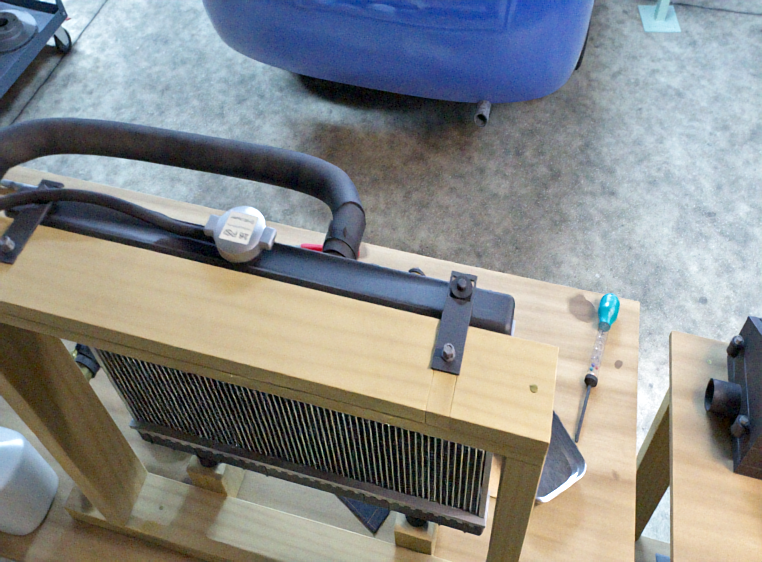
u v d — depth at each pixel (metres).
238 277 0.650
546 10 1.993
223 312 0.628
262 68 3.134
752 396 1.048
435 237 2.561
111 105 3.018
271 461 1.002
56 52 3.238
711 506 1.056
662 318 2.334
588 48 3.156
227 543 1.068
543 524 1.111
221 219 0.670
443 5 1.984
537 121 2.894
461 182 2.713
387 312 0.624
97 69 3.161
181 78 3.108
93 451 0.972
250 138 2.879
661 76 3.034
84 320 0.627
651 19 3.259
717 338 2.284
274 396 0.869
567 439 1.154
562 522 1.112
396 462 0.912
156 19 3.366
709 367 1.190
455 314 0.617
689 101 2.939
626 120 2.882
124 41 3.274
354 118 2.935
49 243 0.679
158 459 1.191
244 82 3.082
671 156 2.759
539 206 2.631
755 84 2.991
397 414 0.586
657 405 2.155
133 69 3.154
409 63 2.154
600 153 2.779
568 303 1.350
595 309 1.340
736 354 1.126
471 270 1.402
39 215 0.696
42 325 0.654
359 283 0.660
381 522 1.116
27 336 0.806
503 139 2.841
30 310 0.639
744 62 3.075
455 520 0.963
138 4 3.441
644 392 2.181
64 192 0.692
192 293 0.641
